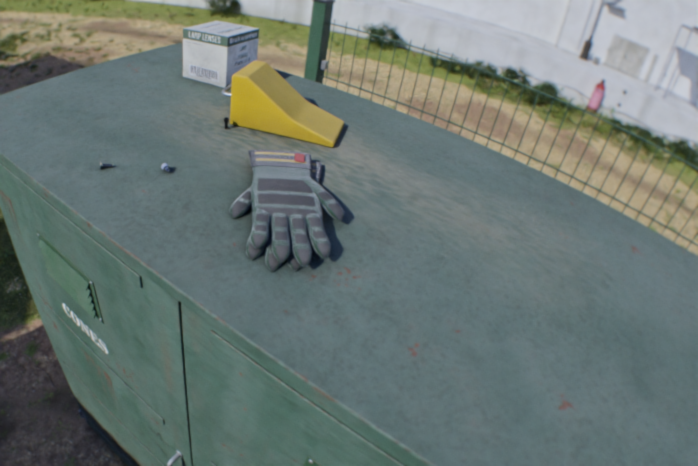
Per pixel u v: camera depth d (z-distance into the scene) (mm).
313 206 570
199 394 690
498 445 335
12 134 751
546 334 436
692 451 302
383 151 753
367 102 941
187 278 485
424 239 561
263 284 484
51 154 692
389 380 392
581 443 329
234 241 538
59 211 725
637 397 363
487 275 511
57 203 603
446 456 330
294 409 510
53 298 1056
